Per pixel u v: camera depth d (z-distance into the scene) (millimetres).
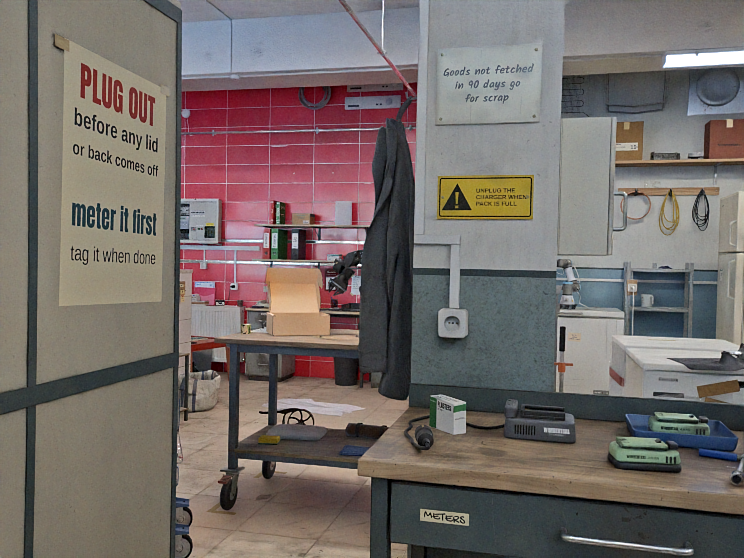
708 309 6589
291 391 6697
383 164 2022
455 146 1795
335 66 5840
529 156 1752
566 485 1232
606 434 1561
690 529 1197
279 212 7384
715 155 6326
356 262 3767
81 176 1542
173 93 1915
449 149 1798
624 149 6504
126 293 1715
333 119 7413
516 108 1752
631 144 6488
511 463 1316
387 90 7245
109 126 1635
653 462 1287
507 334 1773
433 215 1811
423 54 1795
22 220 1381
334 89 7404
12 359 1366
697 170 6588
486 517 1278
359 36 5786
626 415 1623
